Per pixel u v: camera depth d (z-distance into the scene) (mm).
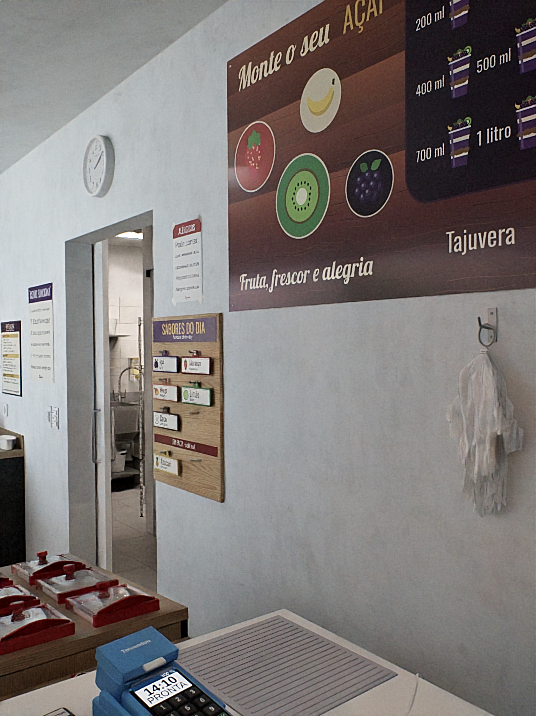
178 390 2451
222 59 2196
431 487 1532
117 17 2264
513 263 1346
